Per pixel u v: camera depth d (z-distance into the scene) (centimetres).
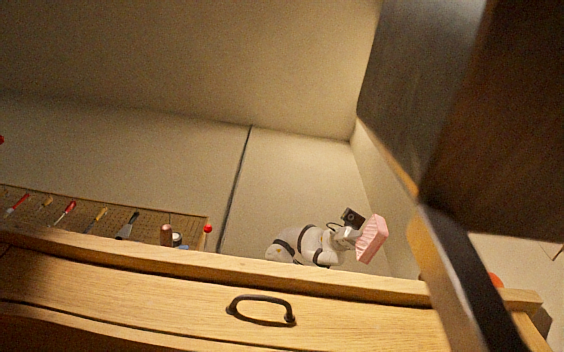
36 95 270.1
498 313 19.0
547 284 71.1
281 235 134.6
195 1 235.5
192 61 256.0
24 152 198.4
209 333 56.2
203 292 62.9
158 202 180.2
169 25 243.7
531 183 27.0
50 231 64.4
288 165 234.4
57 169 189.9
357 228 115.8
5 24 242.7
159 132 246.1
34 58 255.2
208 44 249.8
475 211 28.5
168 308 58.9
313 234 124.1
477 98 23.8
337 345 57.8
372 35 243.4
